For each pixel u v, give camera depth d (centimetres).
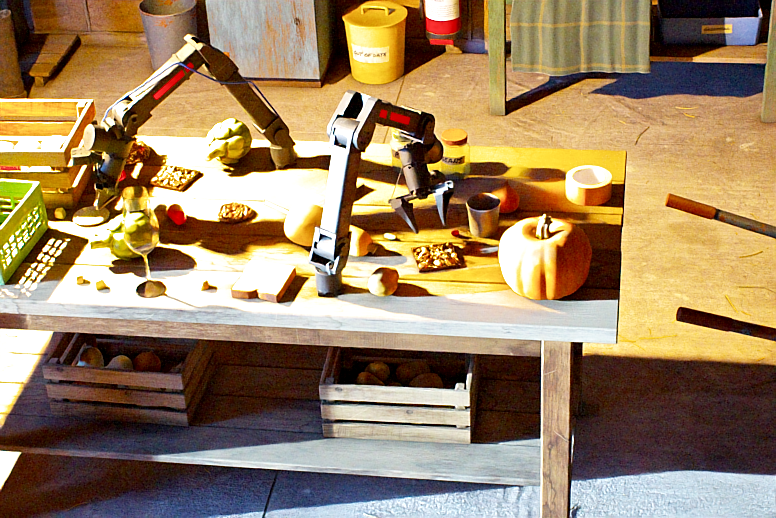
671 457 415.1
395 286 345.3
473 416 392.8
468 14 623.2
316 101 602.7
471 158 398.7
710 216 417.2
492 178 389.6
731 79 600.6
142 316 350.6
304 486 412.7
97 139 365.9
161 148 411.8
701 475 408.4
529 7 549.4
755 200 524.0
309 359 423.1
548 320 336.6
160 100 370.6
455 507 402.8
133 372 394.0
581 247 338.7
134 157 405.3
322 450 390.3
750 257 494.8
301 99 604.8
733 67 609.2
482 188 385.6
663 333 462.6
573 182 375.9
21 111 403.7
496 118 583.2
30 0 651.1
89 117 397.4
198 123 592.1
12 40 600.4
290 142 394.7
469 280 351.2
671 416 429.6
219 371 420.6
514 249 338.9
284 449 391.4
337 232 342.6
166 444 395.5
